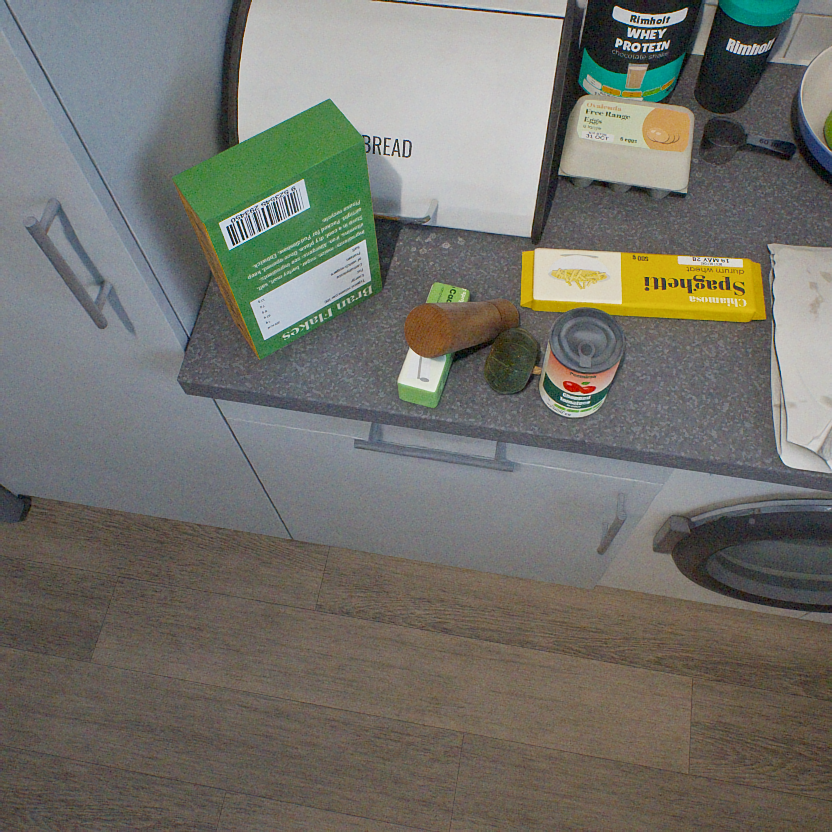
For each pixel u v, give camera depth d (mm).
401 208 1012
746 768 1600
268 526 1603
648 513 1307
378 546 1592
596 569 1474
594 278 965
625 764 1609
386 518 1423
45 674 1712
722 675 1673
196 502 1541
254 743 1645
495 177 958
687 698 1656
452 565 1621
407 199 998
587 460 1053
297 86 949
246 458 1281
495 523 1343
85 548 1824
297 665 1705
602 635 1713
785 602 1456
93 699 1689
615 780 1597
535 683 1677
